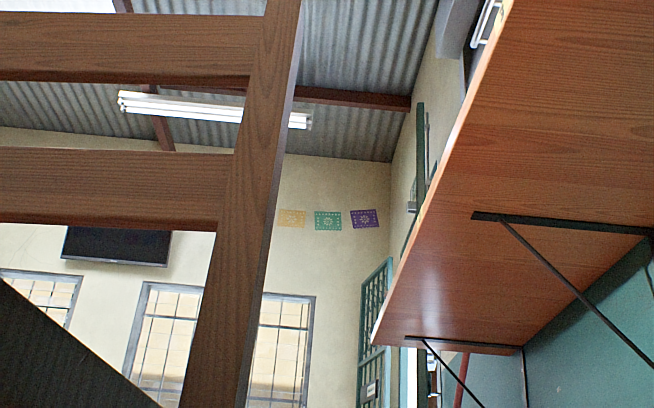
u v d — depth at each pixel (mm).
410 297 1345
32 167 500
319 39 3677
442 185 945
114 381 149
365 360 3854
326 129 4536
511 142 839
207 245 4408
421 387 1976
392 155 4786
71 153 508
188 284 4252
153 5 3541
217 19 607
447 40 2202
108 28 603
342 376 4010
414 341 1605
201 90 4030
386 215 4634
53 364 120
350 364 4053
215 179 487
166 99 3891
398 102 4058
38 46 590
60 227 4397
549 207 980
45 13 620
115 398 150
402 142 4319
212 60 571
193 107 3894
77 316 4084
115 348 3997
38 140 4749
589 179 904
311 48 3774
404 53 3737
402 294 1333
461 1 2047
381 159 4850
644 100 749
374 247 4493
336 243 4488
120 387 153
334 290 4305
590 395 1191
